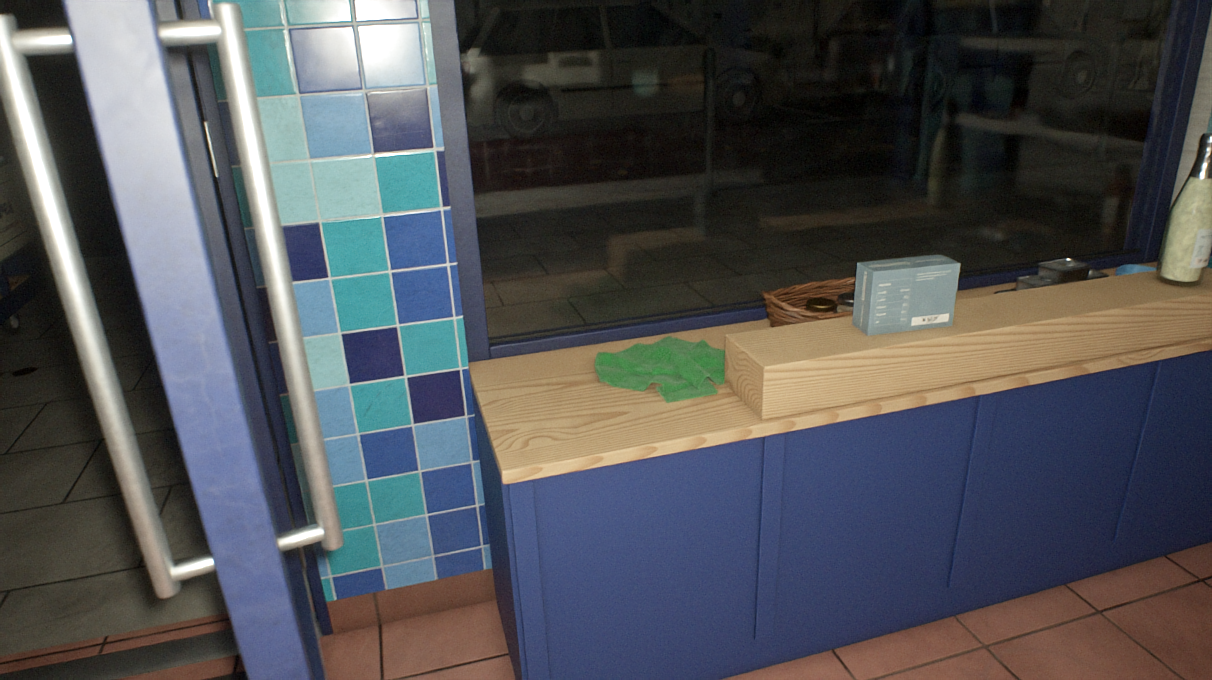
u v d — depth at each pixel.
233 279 1.298
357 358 1.501
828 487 1.442
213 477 0.549
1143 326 1.515
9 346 3.442
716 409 1.381
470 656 1.632
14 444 2.577
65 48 0.463
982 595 1.680
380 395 1.540
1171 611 1.652
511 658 1.588
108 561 1.971
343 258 1.427
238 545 0.574
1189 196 1.526
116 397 0.538
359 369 1.509
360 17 1.294
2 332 3.619
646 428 1.327
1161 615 1.643
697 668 1.516
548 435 1.319
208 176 1.231
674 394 1.437
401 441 1.587
